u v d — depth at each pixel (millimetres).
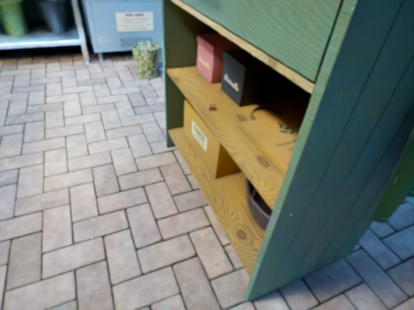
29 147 1448
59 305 863
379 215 634
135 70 2310
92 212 1147
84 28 2700
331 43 397
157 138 1583
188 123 1322
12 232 1051
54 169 1332
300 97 1100
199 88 1107
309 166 545
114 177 1316
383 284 983
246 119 943
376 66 442
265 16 520
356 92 462
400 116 570
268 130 871
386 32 405
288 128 888
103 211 1155
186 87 1106
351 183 672
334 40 392
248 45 592
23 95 1865
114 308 869
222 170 1162
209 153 1168
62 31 2318
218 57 1085
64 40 2184
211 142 1123
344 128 512
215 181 1166
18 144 1462
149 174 1346
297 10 444
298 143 507
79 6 2577
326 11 394
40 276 930
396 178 580
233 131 880
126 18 2228
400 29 413
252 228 990
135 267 974
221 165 1139
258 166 754
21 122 1618
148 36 2382
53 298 877
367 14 369
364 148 589
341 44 383
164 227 1112
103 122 1674
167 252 1028
